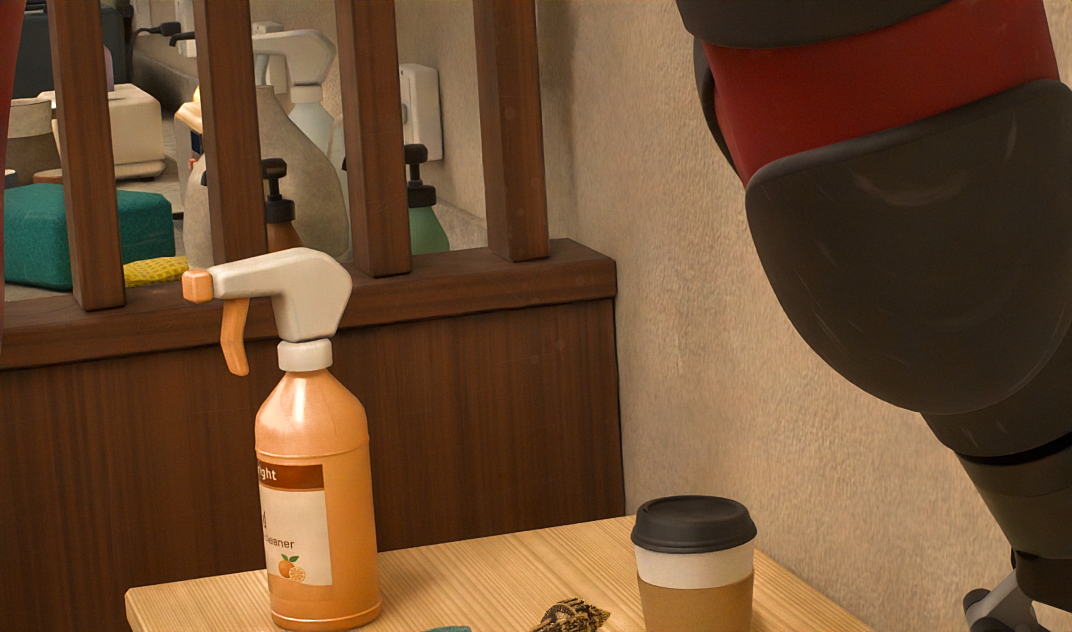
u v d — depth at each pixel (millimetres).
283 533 1379
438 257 1765
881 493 1321
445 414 1712
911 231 546
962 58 525
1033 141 542
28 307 1667
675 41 1554
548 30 1819
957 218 545
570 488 1753
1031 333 579
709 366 1565
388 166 1681
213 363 1653
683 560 1200
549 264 1709
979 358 578
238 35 1631
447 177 2168
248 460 1673
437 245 1863
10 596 1638
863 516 1349
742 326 1498
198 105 2491
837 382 1363
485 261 1736
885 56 521
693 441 1612
